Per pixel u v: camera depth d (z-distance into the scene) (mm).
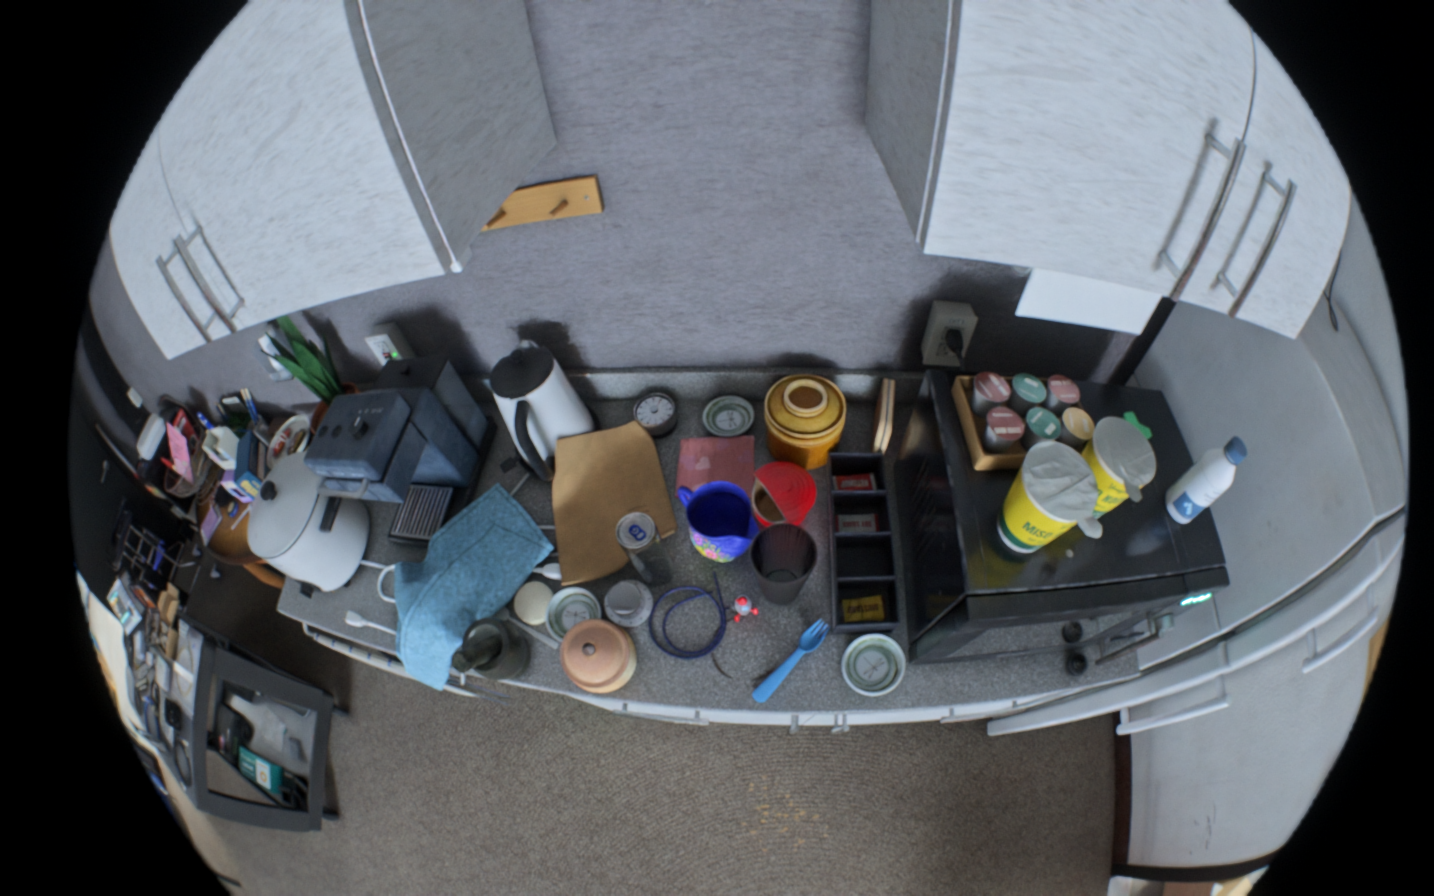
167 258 257
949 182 299
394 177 293
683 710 1041
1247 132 165
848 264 728
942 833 1171
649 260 743
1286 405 367
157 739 434
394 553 835
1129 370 829
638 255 735
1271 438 403
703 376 940
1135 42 160
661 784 1334
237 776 1092
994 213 313
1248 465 455
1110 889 882
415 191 318
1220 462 411
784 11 408
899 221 651
